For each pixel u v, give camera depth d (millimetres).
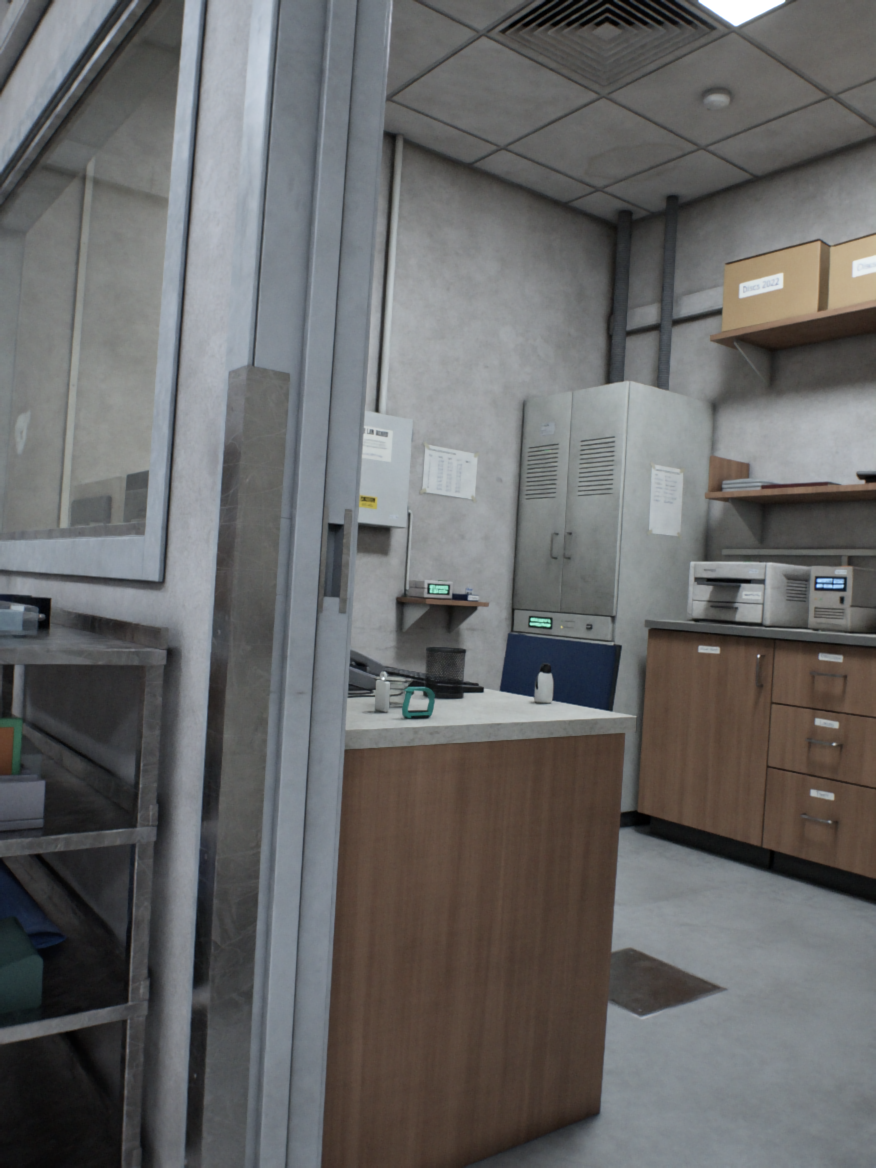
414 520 4133
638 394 4003
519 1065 1615
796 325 3683
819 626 3451
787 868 3431
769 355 4068
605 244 4796
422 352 4134
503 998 1589
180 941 1242
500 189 4372
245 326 1151
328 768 1222
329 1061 1386
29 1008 1216
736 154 3965
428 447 4163
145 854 1266
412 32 3231
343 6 1185
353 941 1406
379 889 1431
